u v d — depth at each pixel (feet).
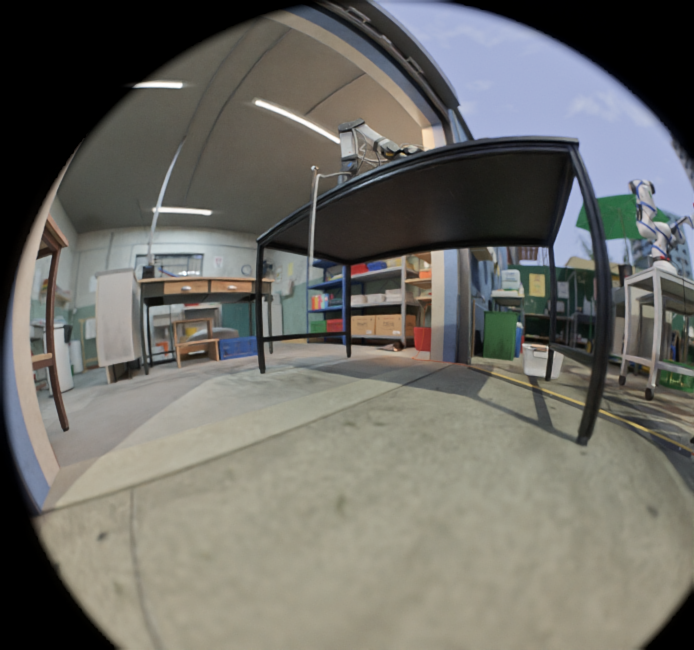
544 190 1.483
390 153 1.980
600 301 1.000
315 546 0.688
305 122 3.939
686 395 1.639
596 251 0.919
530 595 0.380
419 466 1.261
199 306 10.219
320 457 1.345
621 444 1.079
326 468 1.232
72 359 3.593
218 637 0.203
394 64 1.434
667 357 2.906
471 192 1.968
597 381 1.111
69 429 0.712
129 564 0.245
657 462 0.681
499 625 0.310
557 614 0.258
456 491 1.016
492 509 0.852
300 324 14.020
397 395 2.660
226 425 1.641
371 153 6.342
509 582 0.463
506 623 0.309
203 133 2.758
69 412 0.993
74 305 3.487
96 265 4.245
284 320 15.262
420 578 0.554
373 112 3.907
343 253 4.636
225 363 5.248
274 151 5.306
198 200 6.815
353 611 0.427
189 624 0.192
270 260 15.022
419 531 0.780
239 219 10.451
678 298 1.470
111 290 2.371
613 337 5.032
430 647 0.289
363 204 2.478
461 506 0.905
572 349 1.760
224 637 0.214
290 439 1.553
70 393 1.641
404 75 1.780
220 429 1.555
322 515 0.863
